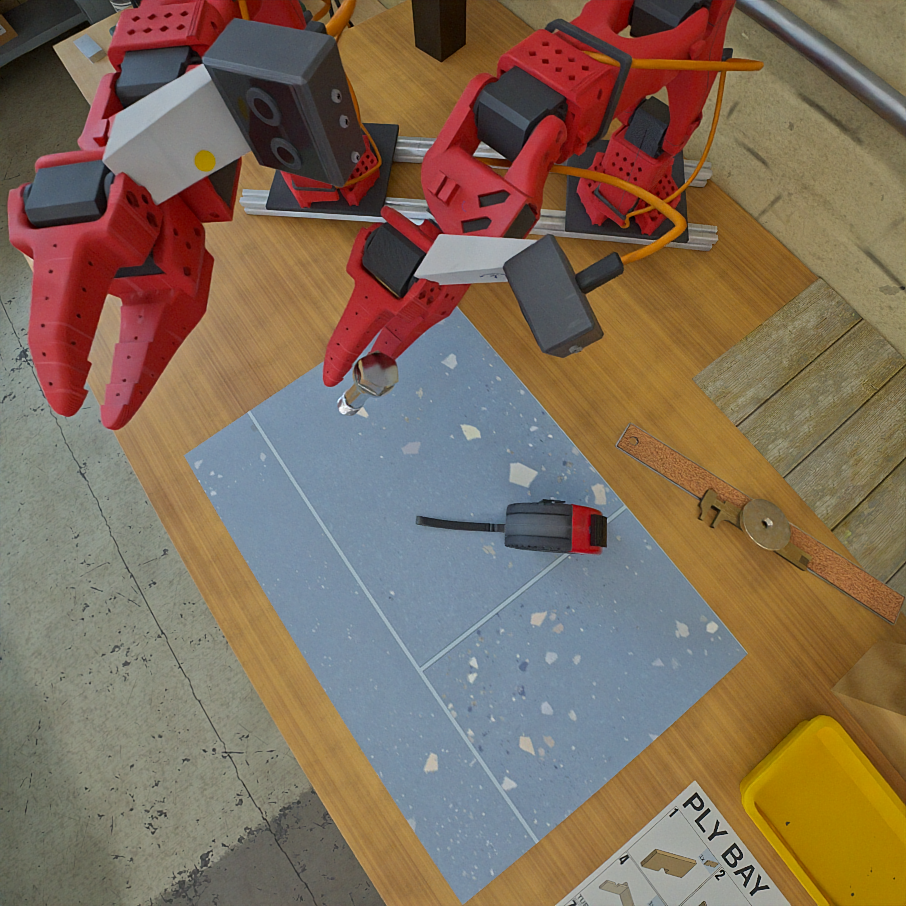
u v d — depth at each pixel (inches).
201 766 44.73
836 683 14.17
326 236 18.98
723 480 15.92
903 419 16.44
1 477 53.08
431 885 12.96
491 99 7.39
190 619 48.53
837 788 13.24
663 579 15.06
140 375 6.61
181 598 49.12
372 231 8.19
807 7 13.12
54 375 5.34
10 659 47.59
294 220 19.24
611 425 16.59
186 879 42.03
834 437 16.30
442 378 17.08
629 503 15.84
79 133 67.56
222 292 18.37
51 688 46.79
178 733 45.56
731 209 19.05
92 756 45.01
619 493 15.94
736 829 13.17
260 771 44.57
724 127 17.74
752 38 14.93
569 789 13.49
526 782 13.57
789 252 18.45
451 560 15.35
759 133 16.76
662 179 17.39
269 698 14.40
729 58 10.09
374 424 16.65
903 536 15.32
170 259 6.52
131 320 6.96
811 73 14.16
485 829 13.25
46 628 48.43
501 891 12.89
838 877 12.59
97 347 17.83
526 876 12.98
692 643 14.52
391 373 9.57
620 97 8.08
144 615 48.69
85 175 5.56
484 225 7.94
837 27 12.83
